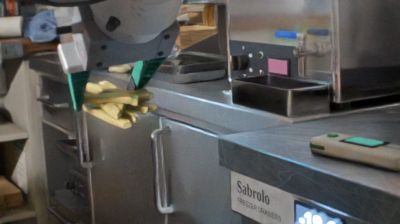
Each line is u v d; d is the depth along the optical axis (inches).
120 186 66.68
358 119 39.94
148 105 31.47
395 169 28.99
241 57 49.77
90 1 22.03
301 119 40.71
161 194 58.81
